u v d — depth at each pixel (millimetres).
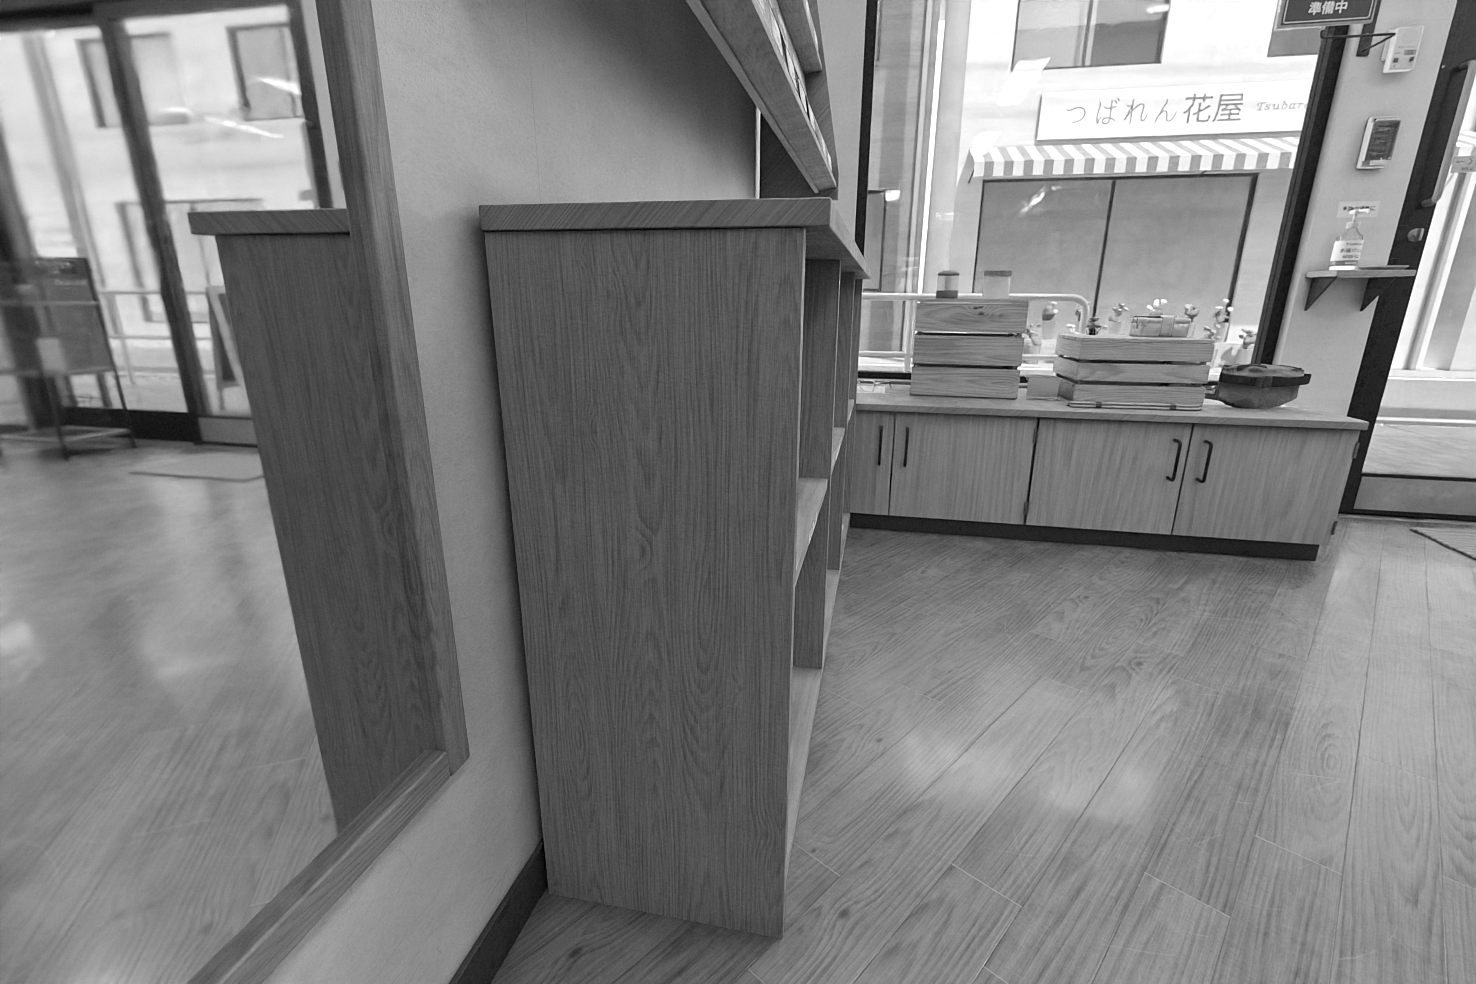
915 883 912
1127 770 1136
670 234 621
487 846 764
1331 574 1967
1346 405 2385
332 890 508
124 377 357
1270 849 974
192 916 413
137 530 368
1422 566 2033
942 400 2242
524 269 659
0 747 315
